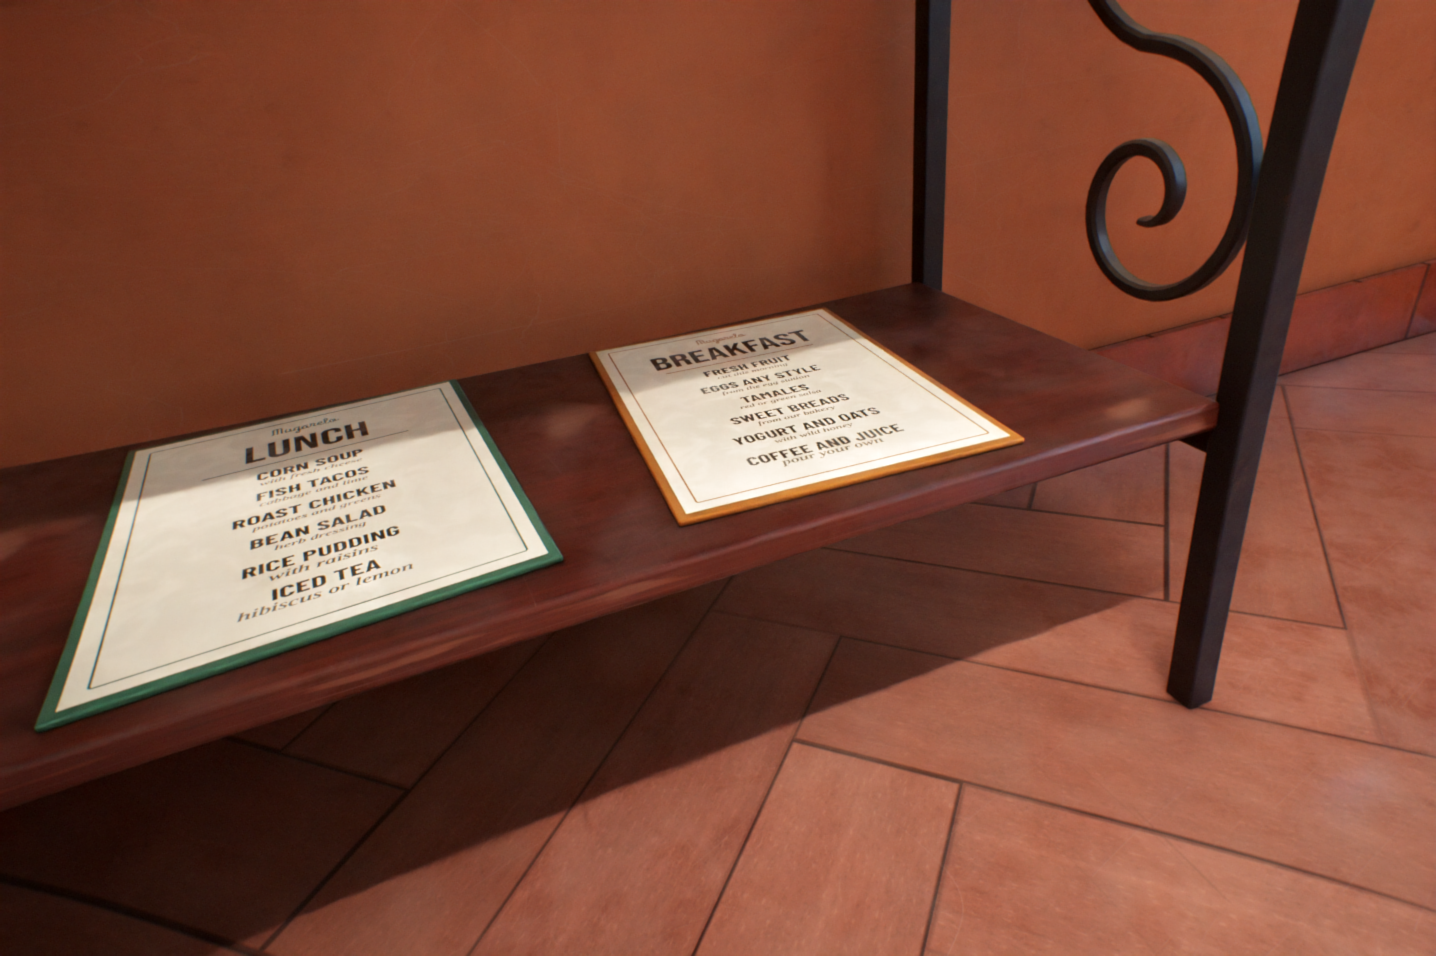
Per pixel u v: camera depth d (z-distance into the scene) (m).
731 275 0.811
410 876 0.586
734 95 0.748
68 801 0.679
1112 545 0.845
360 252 0.687
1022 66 0.841
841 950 0.515
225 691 0.391
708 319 0.819
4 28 0.574
